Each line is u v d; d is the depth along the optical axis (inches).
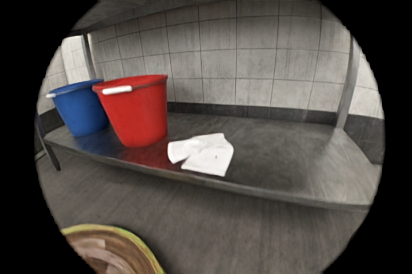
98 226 18.59
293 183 15.95
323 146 21.96
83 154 24.08
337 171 16.95
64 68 48.03
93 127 29.01
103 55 40.47
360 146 30.61
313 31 24.50
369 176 15.42
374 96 25.13
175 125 31.36
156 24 32.41
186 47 33.05
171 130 29.28
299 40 26.03
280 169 18.09
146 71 38.83
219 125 30.42
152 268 14.66
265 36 27.57
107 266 16.07
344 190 14.31
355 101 27.22
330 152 20.48
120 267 15.96
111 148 24.15
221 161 19.88
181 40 32.63
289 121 30.79
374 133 28.17
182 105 40.27
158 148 23.60
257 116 35.46
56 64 44.38
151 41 34.66
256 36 28.05
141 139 23.31
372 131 28.21
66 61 46.16
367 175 15.63
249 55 30.08
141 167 20.07
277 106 33.04
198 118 34.38
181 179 18.62
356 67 21.56
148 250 16.27
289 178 16.66
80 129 27.71
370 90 25.05
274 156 20.48
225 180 16.95
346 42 23.14
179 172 18.45
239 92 34.21
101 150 23.70
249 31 28.00
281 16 25.09
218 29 29.46
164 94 23.52
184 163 19.98
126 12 29.48
